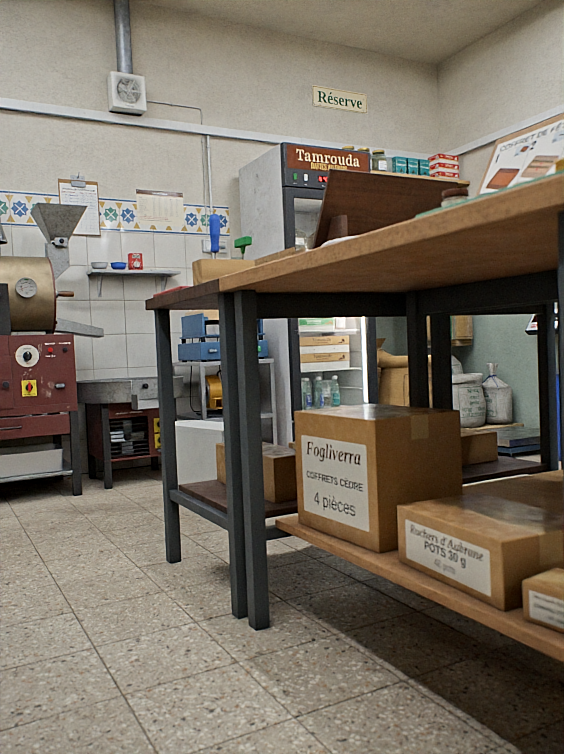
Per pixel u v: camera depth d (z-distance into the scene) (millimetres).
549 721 1179
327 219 1832
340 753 1109
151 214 4035
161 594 1870
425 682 1327
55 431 3205
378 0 4092
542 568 1047
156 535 2483
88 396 3381
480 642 1494
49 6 3751
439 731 1161
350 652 1468
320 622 1634
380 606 1719
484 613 1018
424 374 1830
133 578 2014
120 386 3338
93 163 3875
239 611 1672
